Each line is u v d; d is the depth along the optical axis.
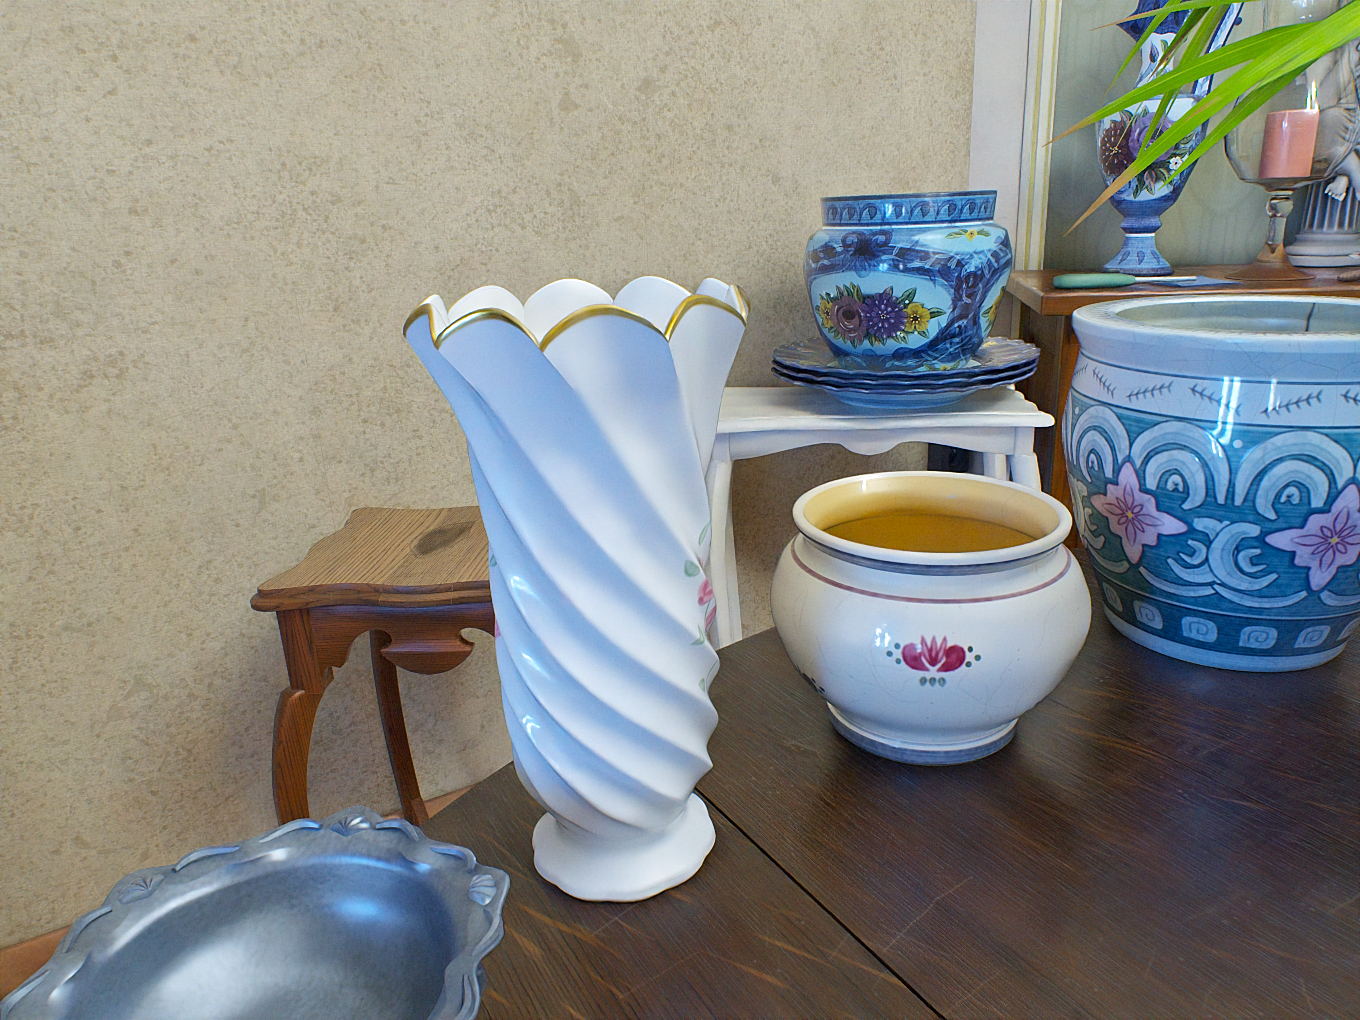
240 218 1.192
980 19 1.727
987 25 1.728
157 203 1.142
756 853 0.422
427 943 0.320
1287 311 0.620
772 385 1.690
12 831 1.228
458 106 1.296
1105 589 0.608
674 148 1.478
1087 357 0.574
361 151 1.246
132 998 0.301
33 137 1.066
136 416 1.186
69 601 1.197
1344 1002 0.333
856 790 0.463
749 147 1.548
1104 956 0.357
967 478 0.540
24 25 1.038
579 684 0.357
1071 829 0.428
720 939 0.374
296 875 0.336
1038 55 1.719
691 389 0.338
